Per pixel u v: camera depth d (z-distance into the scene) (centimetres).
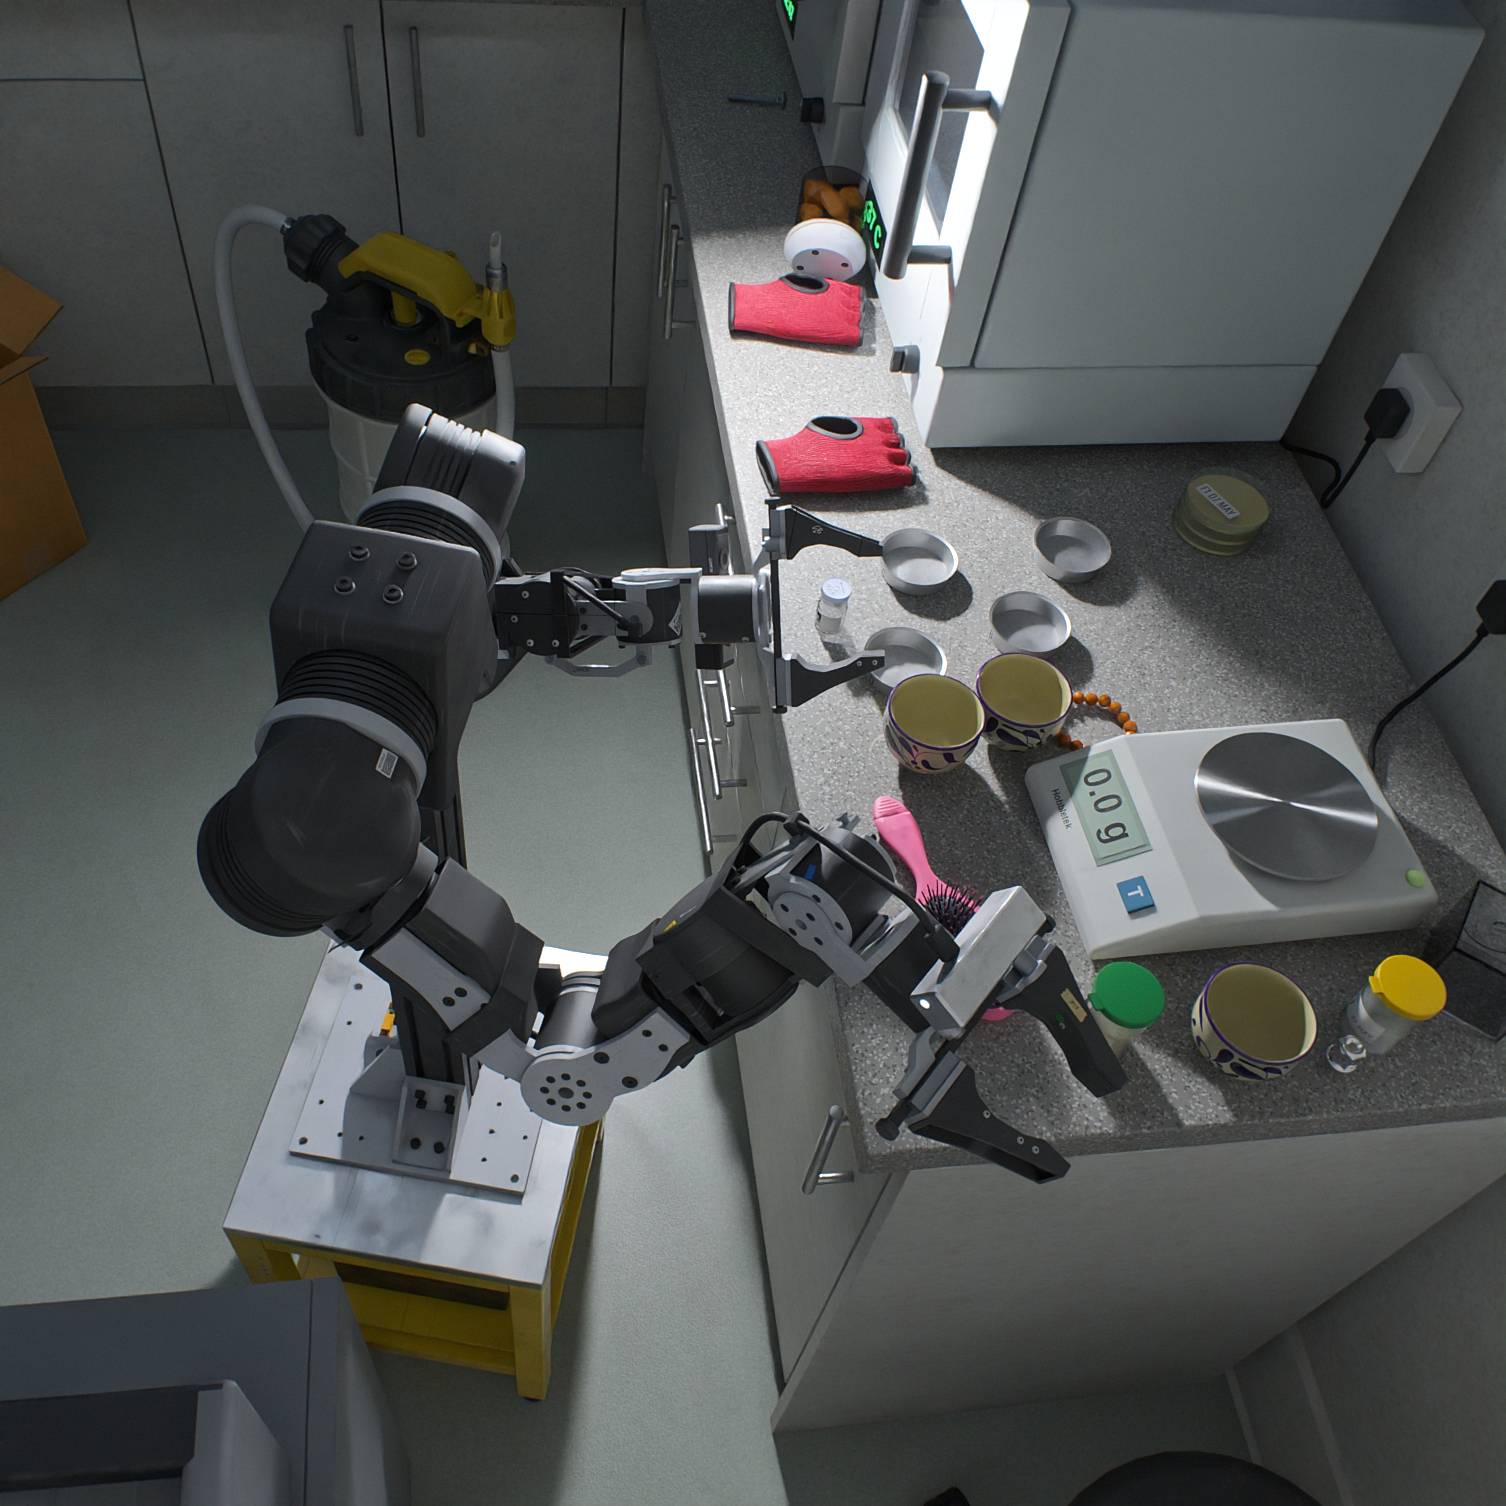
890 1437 178.1
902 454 147.1
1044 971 83.8
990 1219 119.5
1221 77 120.6
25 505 237.5
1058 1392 179.0
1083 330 140.2
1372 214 133.6
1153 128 123.7
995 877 119.8
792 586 138.1
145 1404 86.0
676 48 197.5
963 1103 78.4
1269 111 123.7
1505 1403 136.4
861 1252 124.9
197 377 257.6
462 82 221.0
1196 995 114.9
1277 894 114.0
